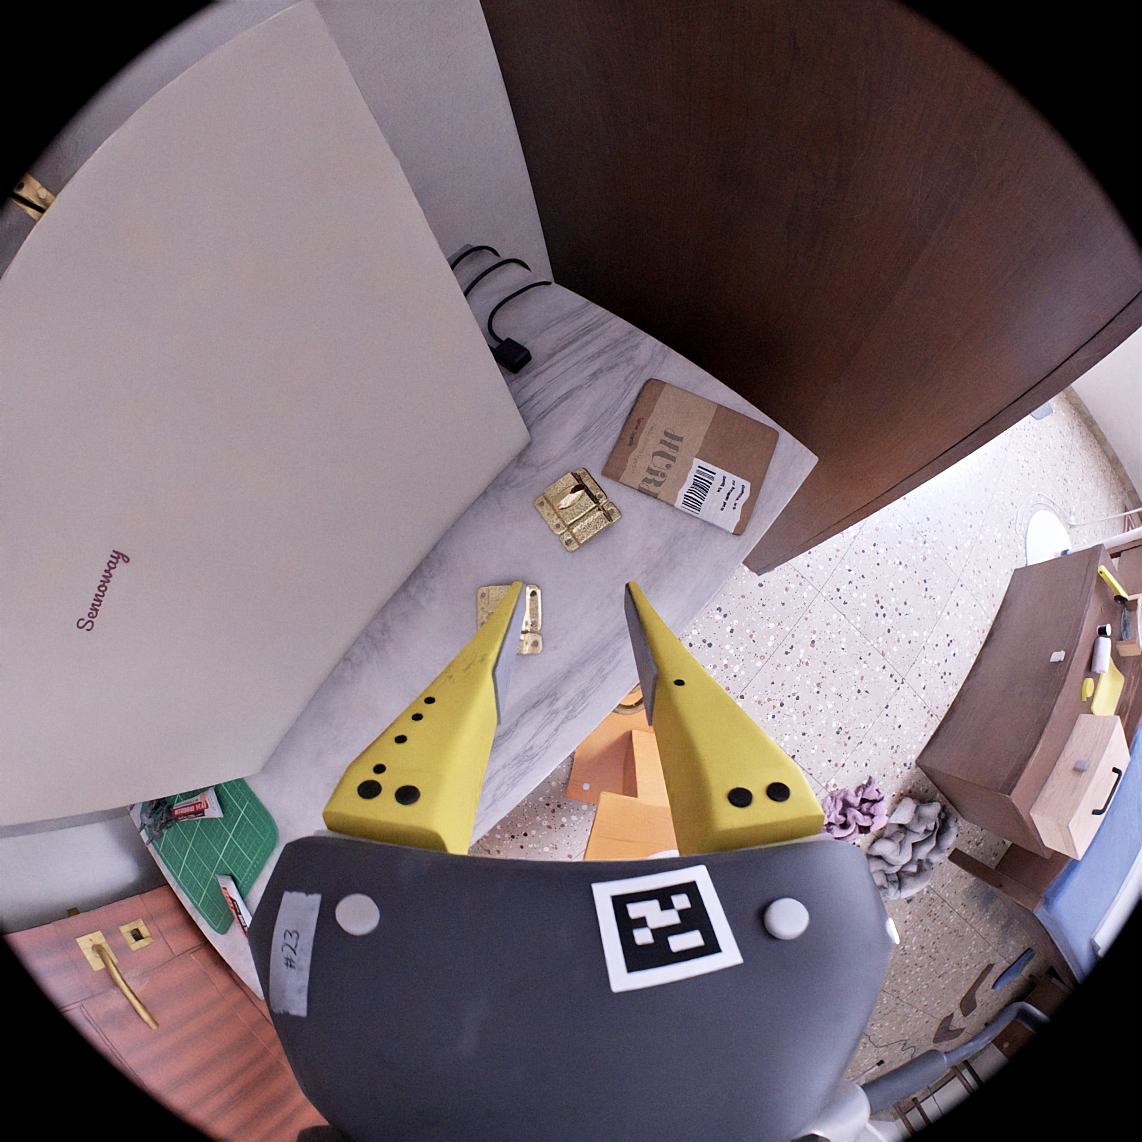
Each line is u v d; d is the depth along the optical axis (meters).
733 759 0.070
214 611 0.190
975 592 0.985
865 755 0.978
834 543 1.096
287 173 0.081
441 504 0.317
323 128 0.075
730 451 0.326
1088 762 0.378
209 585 0.177
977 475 1.036
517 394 0.367
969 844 0.826
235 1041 0.233
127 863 0.428
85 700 0.126
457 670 0.104
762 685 1.067
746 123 0.188
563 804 1.090
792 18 0.076
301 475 0.189
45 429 0.065
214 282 0.092
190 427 0.121
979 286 0.160
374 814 0.059
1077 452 0.934
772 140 0.189
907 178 0.139
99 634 0.124
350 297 0.142
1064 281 0.091
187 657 0.188
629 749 0.986
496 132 0.318
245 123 0.055
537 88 0.252
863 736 0.990
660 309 0.495
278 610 0.239
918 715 0.965
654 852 0.392
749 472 0.321
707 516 0.321
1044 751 0.507
